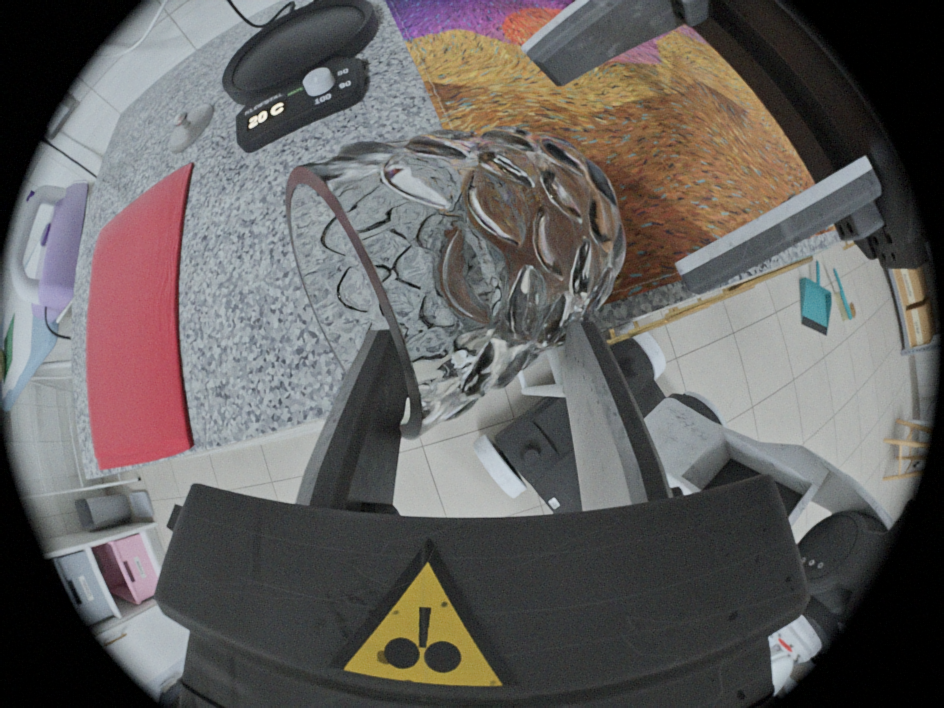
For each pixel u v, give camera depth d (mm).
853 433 941
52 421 849
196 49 289
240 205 225
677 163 210
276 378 204
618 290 199
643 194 207
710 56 229
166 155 247
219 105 250
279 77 227
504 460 930
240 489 1083
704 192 205
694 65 226
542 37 71
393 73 235
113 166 263
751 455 318
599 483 66
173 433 199
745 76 62
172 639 737
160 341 210
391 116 227
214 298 216
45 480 670
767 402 1016
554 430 875
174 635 765
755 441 310
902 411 892
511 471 866
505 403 1080
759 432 1004
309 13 246
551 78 85
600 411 67
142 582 818
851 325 1015
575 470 878
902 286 870
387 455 80
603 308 199
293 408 201
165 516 1078
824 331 1024
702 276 65
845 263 1057
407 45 240
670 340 1074
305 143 229
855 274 1044
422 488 1057
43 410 794
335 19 238
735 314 1070
